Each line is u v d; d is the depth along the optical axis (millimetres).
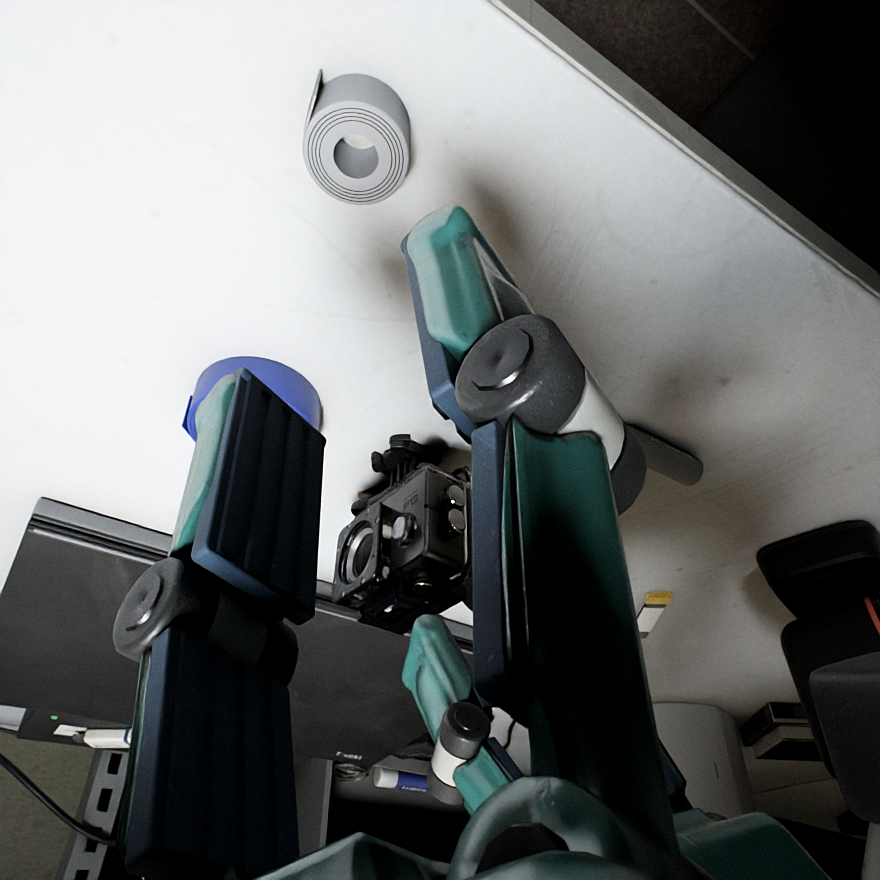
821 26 887
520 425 77
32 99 217
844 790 125
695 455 355
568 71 208
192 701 91
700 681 607
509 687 59
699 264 263
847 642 366
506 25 199
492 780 198
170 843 76
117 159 231
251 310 281
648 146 226
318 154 211
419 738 703
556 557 69
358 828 850
